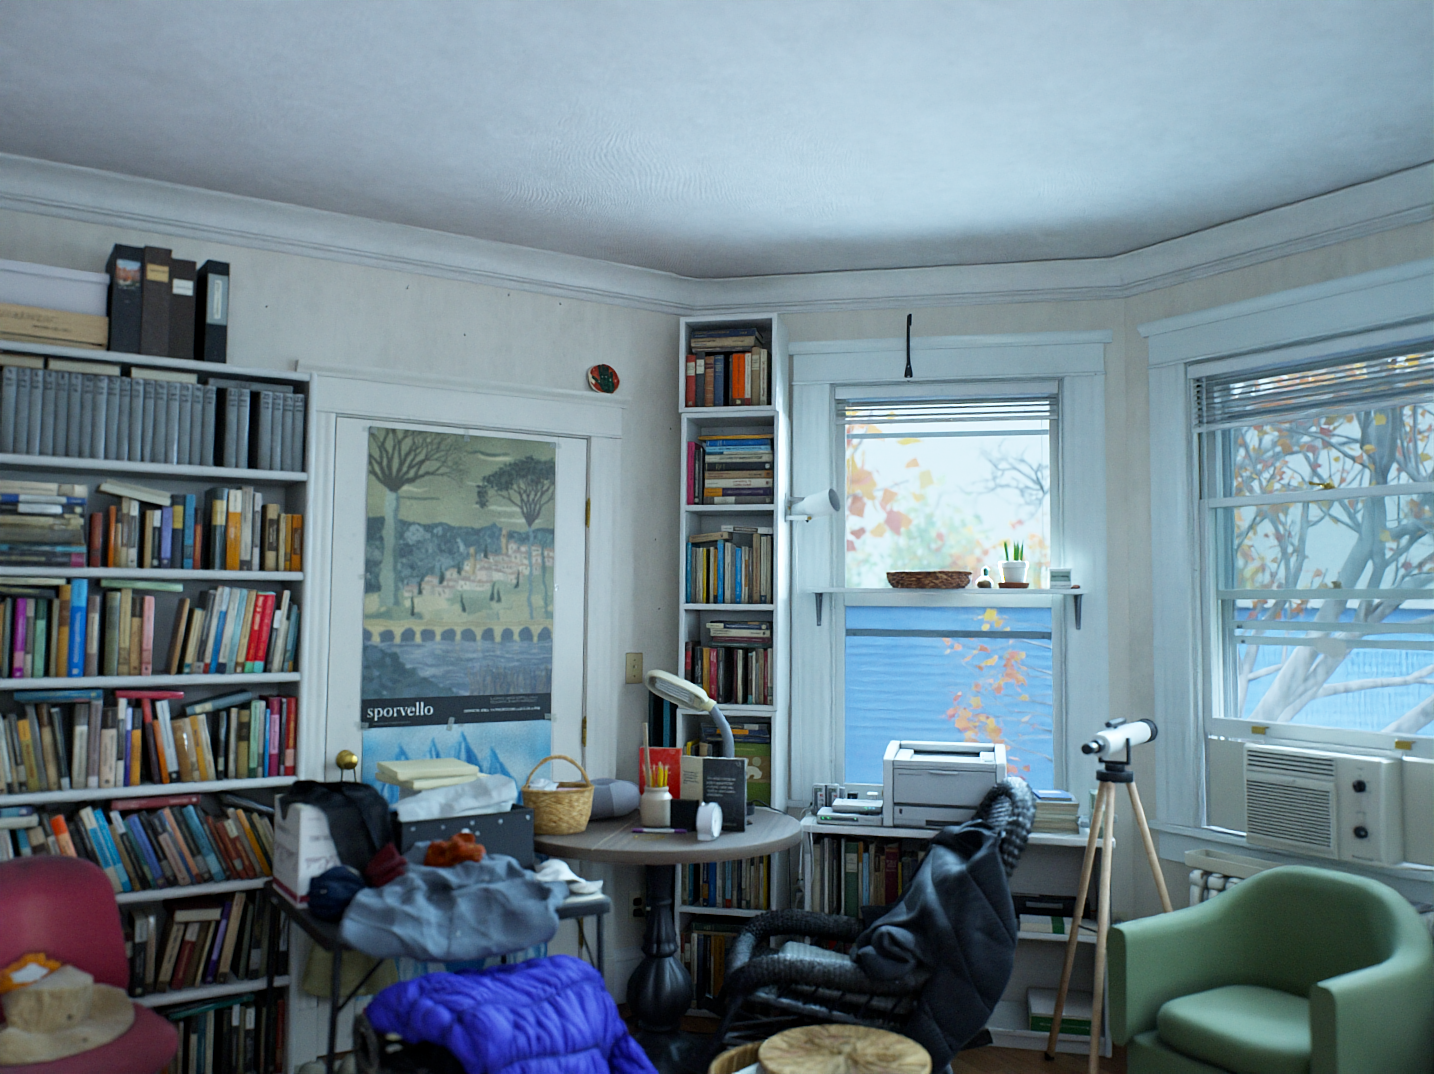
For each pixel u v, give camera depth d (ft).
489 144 10.595
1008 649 14.257
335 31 8.517
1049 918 13.057
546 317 14.163
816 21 8.307
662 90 9.447
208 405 11.187
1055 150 10.614
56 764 10.402
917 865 12.343
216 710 11.303
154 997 10.660
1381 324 11.440
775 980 10.920
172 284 11.075
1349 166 10.933
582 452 14.321
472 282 13.658
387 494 13.010
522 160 10.971
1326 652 11.972
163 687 11.643
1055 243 13.329
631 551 14.597
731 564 14.042
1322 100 9.521
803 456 14.770
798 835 11.932
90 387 10.680
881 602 14.581
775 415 13.985
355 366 12.772
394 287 13.199
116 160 11.064
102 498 11.451
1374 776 11.057
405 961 12.841
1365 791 11.121
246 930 11.187
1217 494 13.232
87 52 8.880
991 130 10.181
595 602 14.242
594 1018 9.304
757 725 13.833
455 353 13.534
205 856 10.979
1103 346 14.050
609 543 14.381
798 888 14.443
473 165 11.108
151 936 10.757
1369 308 11.542
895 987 10.787
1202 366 13.075
